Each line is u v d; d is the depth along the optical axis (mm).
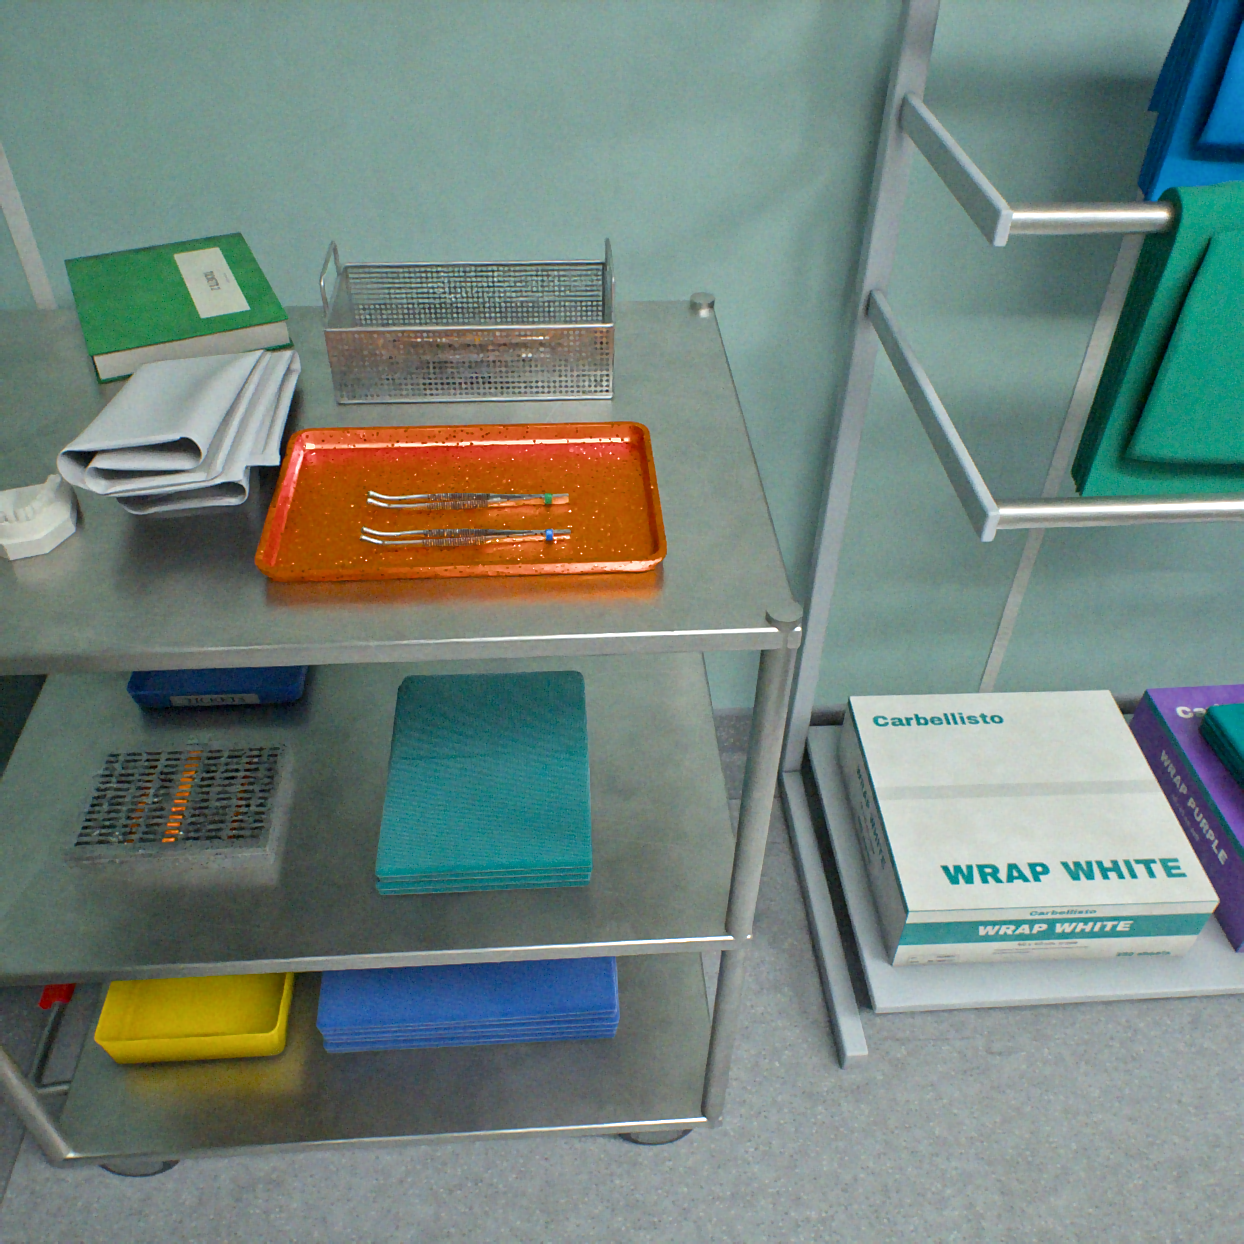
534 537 805
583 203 1204
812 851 1630
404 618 747
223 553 795
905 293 1299
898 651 1687
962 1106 1391
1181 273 901
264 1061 1270
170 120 1120
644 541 809
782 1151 1346
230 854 1023
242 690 1170
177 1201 1292
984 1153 1348
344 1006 1248
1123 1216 1297
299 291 1248
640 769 1136
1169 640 1711
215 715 1182
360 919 999
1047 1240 1276
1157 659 1738
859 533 1531
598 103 1137
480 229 1215
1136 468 1035
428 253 1229
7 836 1060
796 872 1650
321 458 883
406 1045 1277
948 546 1557
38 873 1029
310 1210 1287
